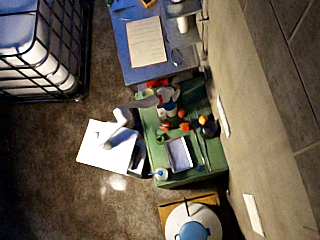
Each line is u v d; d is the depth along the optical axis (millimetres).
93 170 3184
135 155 2918
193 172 2241
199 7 1658
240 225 2420
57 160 3264
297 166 818
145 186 3071
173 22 2039
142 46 2457
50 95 3363
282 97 801
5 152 3276
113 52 3508
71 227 3065
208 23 1585
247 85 1125
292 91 726
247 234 2145
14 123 3442
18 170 3293
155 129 2363
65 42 2930
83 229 3044
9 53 2377
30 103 3469
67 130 3337
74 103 3408
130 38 2490
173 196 3011
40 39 2449
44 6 2536
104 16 3645
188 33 2003
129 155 2415
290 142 826
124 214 3029
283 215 1084
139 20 2521
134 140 2441
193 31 2002
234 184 2157
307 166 748
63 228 3073
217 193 2964
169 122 2293
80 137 3297
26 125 3416
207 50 1832
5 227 3152
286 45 693
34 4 2448
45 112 3427
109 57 3498
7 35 2367
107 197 3094
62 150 3286
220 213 2811
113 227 3011
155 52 2428
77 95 3300
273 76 828
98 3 3703
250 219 1803
